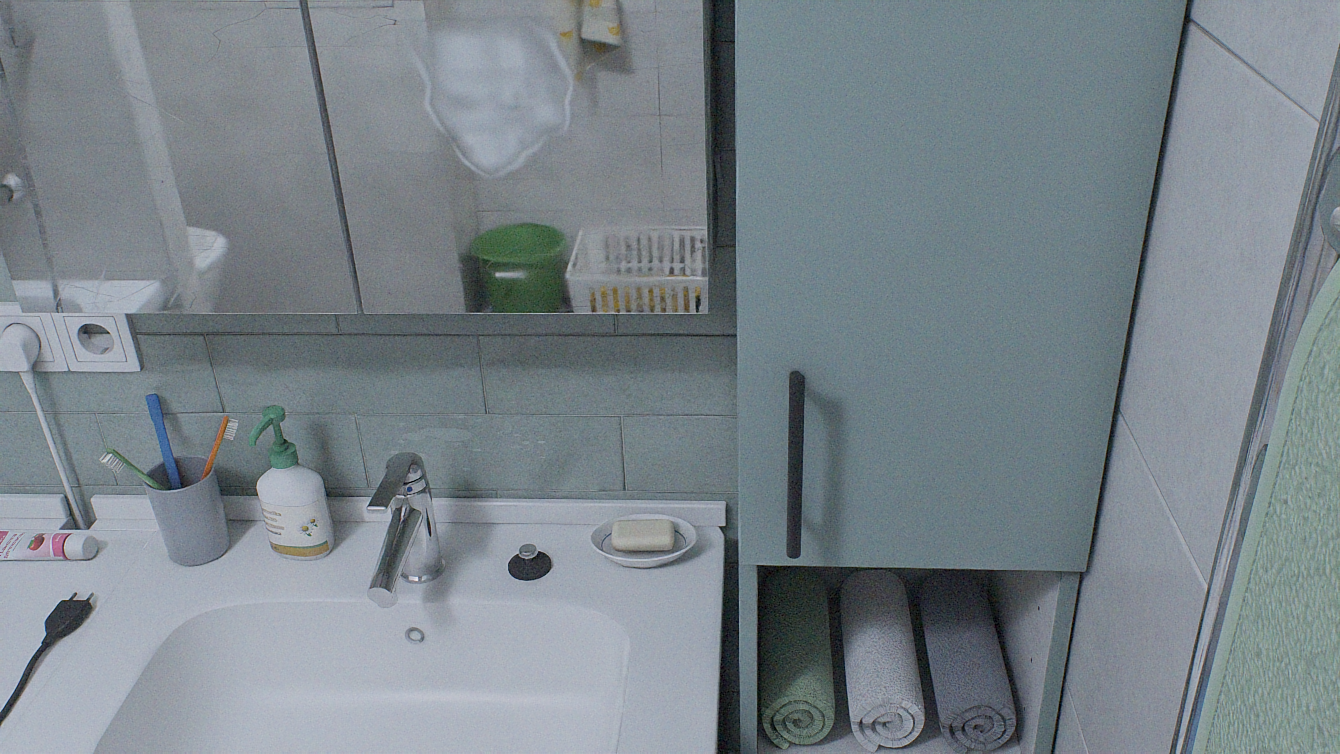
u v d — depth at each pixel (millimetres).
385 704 1340
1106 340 924
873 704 1193
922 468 993
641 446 1364
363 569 1352
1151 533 882
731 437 1349
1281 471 360
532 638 1311
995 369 943
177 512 1327
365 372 1342
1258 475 452
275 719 1331
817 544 1039
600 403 1339
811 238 899
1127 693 939
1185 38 819
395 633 1324
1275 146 676
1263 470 371
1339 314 329
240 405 1376
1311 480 341
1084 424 961
